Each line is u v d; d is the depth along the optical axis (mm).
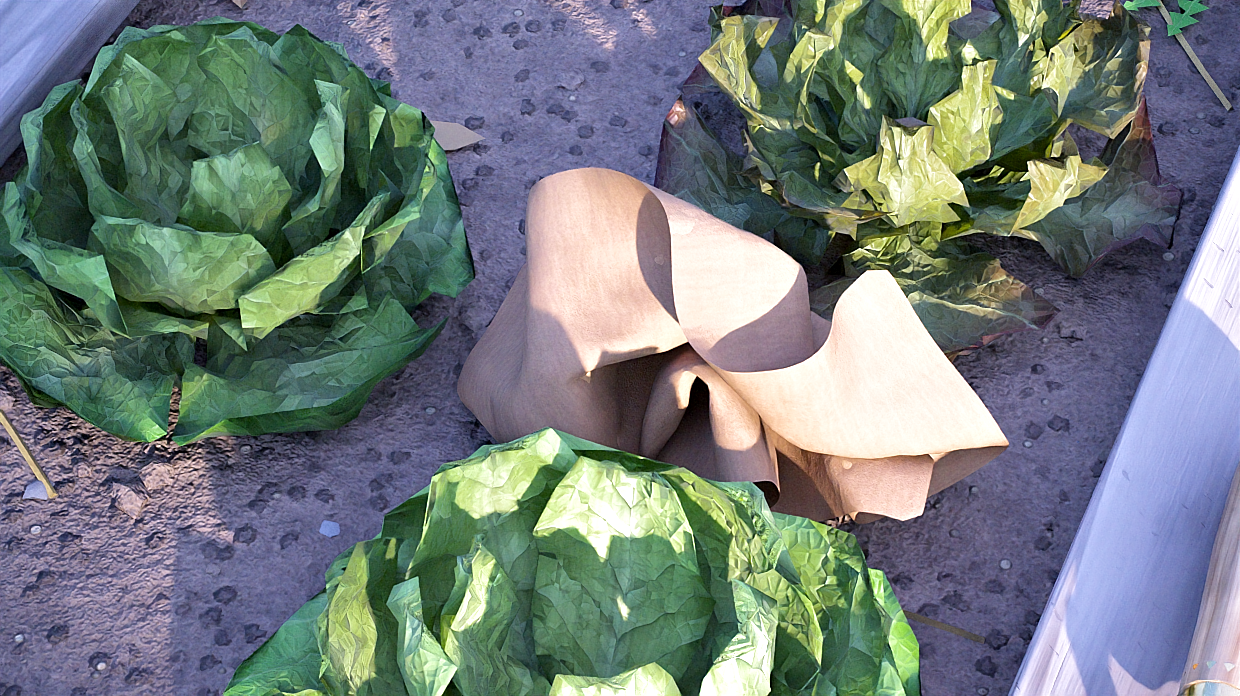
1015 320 1053
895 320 972
